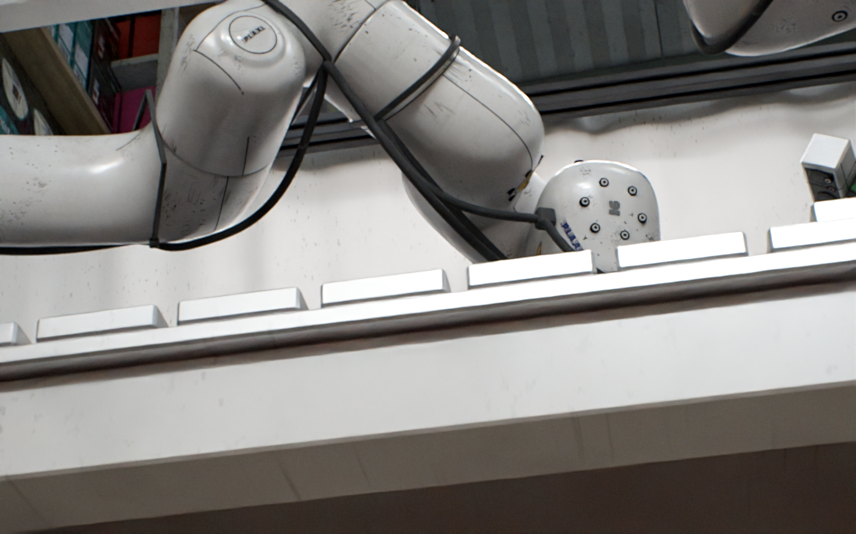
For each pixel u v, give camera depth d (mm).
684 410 591
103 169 1016
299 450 605
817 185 1024
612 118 1706
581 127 1704
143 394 625
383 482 630
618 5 7971
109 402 625
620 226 979
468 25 8057
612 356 601
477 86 987
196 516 749
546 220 982
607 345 604
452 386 605
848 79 1652
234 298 629
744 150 1647
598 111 1679
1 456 620
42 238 1000
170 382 626
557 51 8142
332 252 1674
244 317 625
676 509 764
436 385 606
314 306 1643
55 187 1001
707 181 1644
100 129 3022
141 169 1013
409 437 600
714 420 599
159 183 994
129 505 638
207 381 623
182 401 620
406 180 1047
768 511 770
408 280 621
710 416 596
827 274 600
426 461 617
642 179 1003
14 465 617
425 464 619
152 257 1702
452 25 8052
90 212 1007
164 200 1014
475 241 958
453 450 610
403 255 1656
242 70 933
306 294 1649
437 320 616
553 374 601
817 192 1032
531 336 611
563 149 1682
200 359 629
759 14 821
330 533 771
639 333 604
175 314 1661
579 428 600
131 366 633
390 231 1671
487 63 8196
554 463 623
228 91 933
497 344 611
